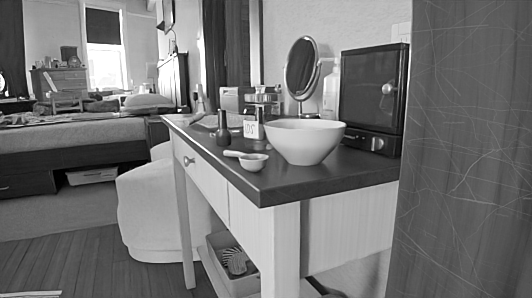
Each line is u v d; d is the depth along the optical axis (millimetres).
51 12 4597
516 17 138
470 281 181
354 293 877
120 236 1738
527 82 140
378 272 774
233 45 2088
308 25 930
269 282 370
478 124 168
